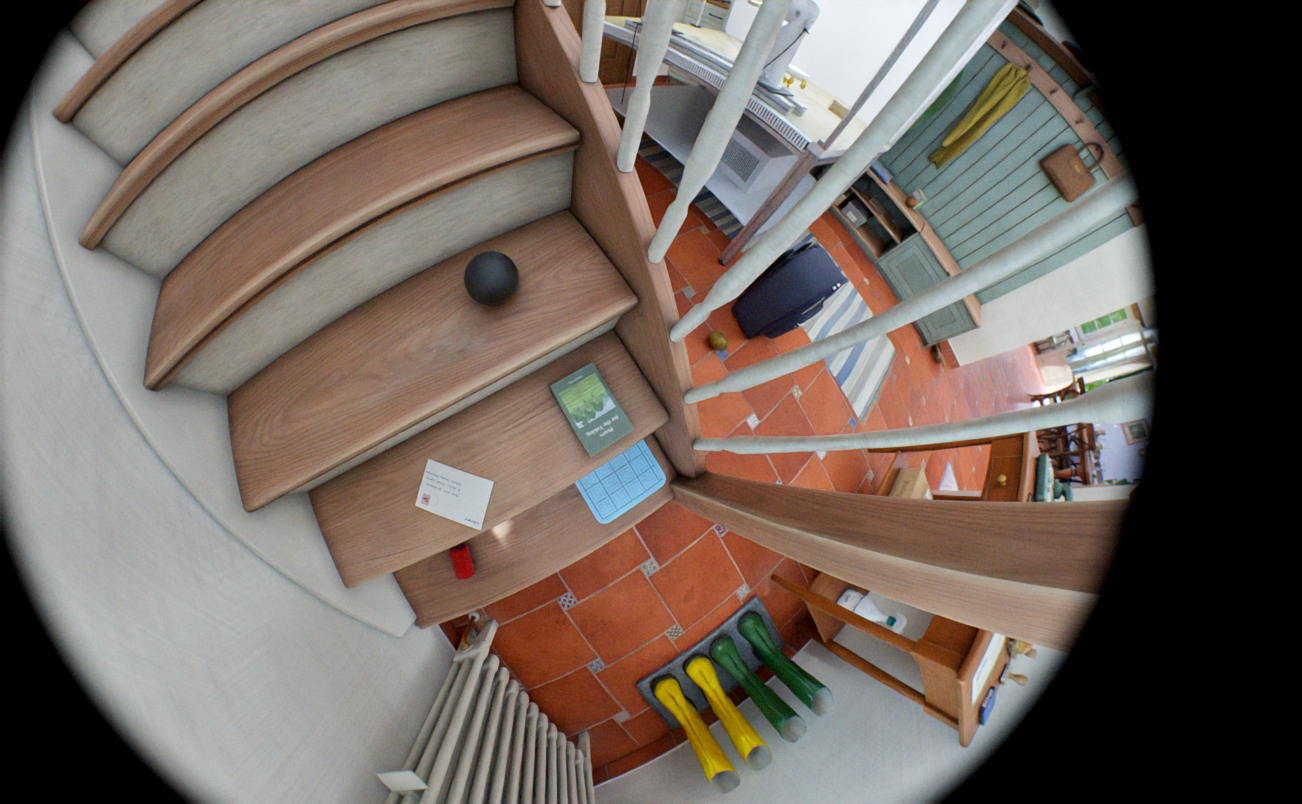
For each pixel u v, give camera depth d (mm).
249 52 201
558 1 248
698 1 1232
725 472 896
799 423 965
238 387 377
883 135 91
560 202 521
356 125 347
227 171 245
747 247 1278
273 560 296
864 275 1321
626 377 623
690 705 510
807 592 558
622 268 491
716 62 671
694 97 1508
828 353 207
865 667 298
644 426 586
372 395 398
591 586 749
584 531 661
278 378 393
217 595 170
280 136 273
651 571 770
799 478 882
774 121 618
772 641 569
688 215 1333
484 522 501
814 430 956
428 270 484
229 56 179
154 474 168
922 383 1058
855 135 687
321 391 393
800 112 606
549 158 410
